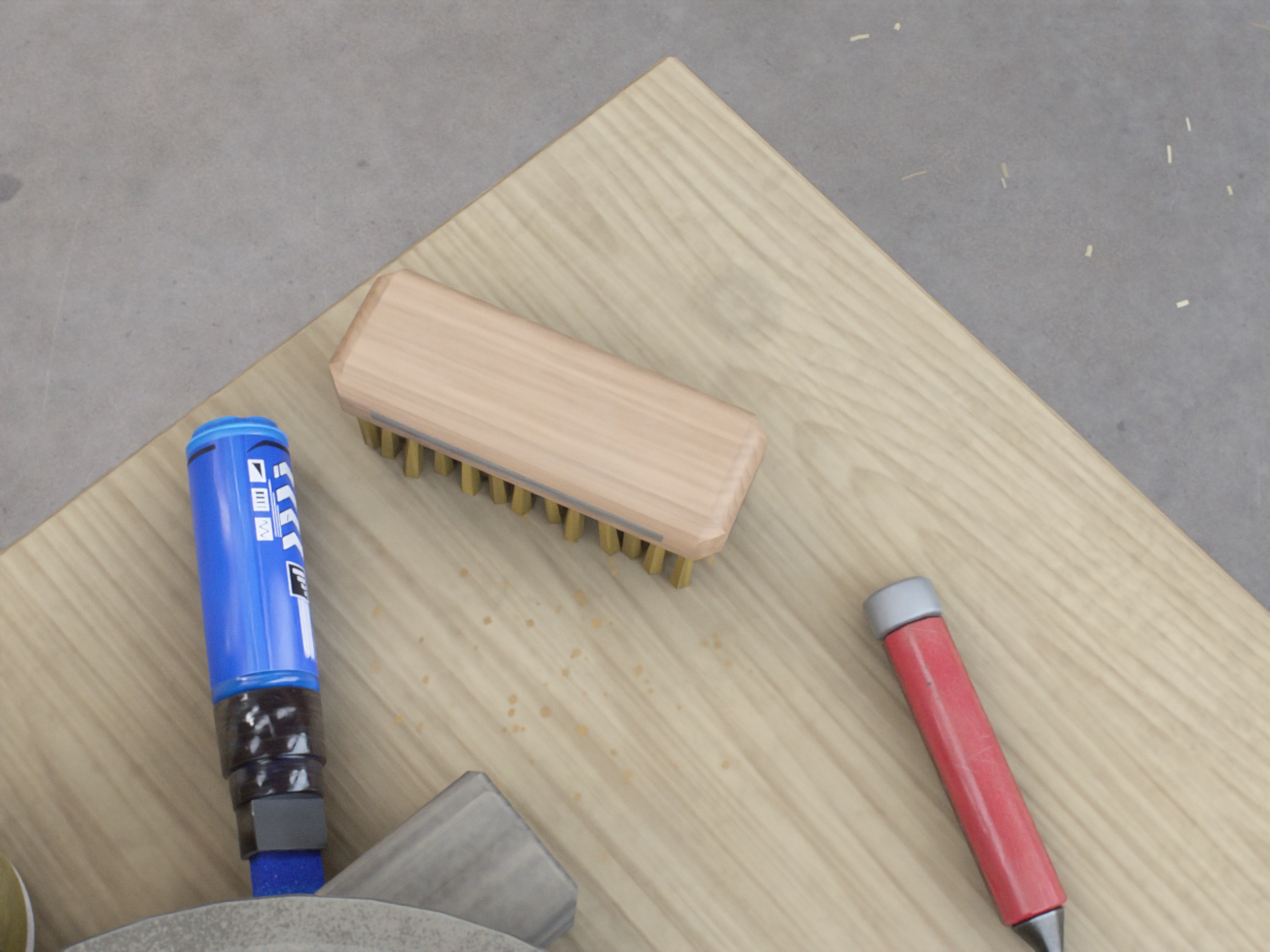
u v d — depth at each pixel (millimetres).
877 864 504
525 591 531
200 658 520
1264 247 1599
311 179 1597
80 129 1610
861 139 1629
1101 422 1530
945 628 514
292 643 496
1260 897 503
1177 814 511
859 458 550
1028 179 1618
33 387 1514
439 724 515
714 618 529
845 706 520
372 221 1583
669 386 503
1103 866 505
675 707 519
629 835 505
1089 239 1597
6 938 445
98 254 1563
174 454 544
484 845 463
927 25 1678
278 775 481
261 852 478
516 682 520
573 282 570
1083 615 533
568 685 520
